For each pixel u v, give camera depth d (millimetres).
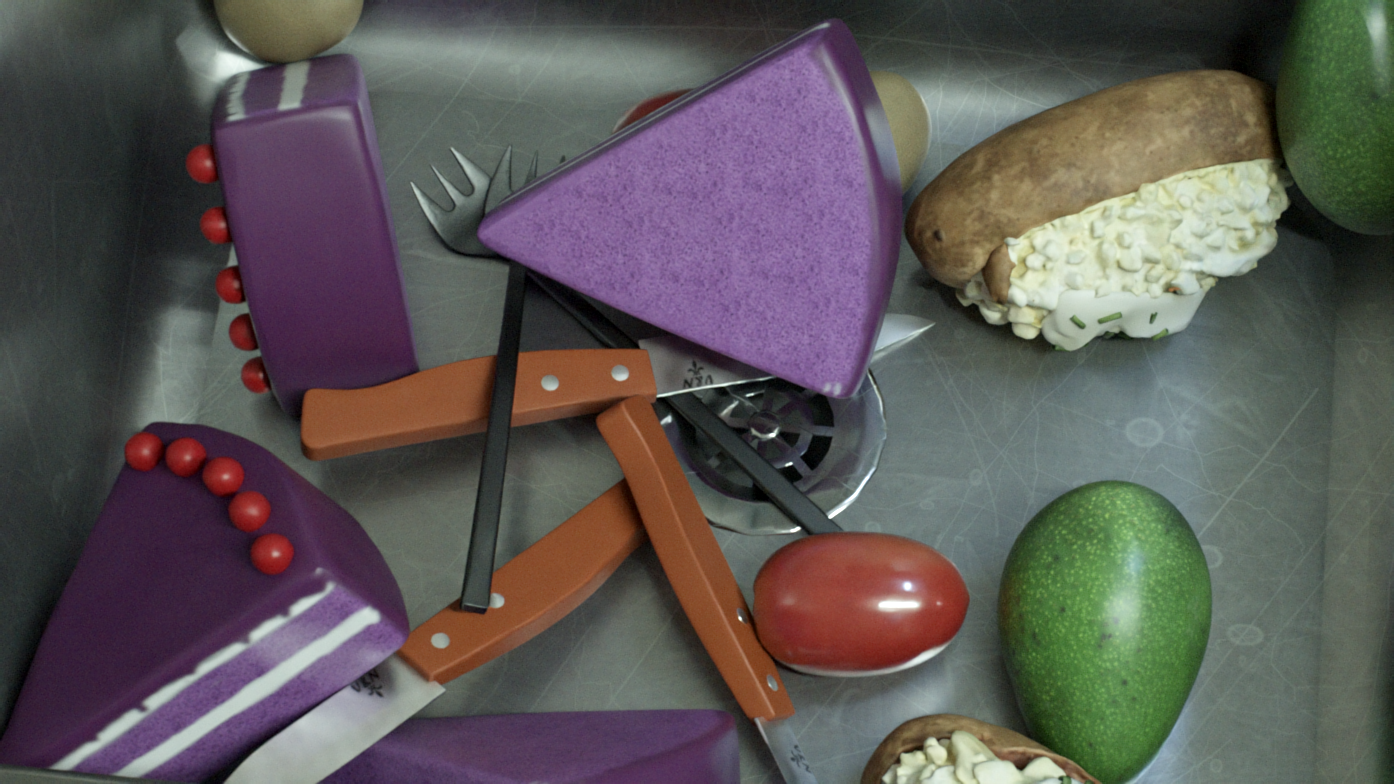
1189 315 1181
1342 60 1132
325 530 1071
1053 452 1182
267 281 1124
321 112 1108
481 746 1059
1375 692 1140
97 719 1068
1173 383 1194
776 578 1118
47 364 1124
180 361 1190
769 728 1113
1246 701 1144
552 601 1117
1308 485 1178
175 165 1215
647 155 1131
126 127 1192
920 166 1205
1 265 1067
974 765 1061
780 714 1117
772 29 1233
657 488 1132
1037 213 1149
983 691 1144
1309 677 1148
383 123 1235
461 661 1096
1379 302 1206
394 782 1062
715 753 1068
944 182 1164
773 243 1133
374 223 1122
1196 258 1161
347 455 1155
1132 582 1091
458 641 1100
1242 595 1161
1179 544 1104
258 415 1184
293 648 1067
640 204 1135
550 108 1238
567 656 1147
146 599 1085
